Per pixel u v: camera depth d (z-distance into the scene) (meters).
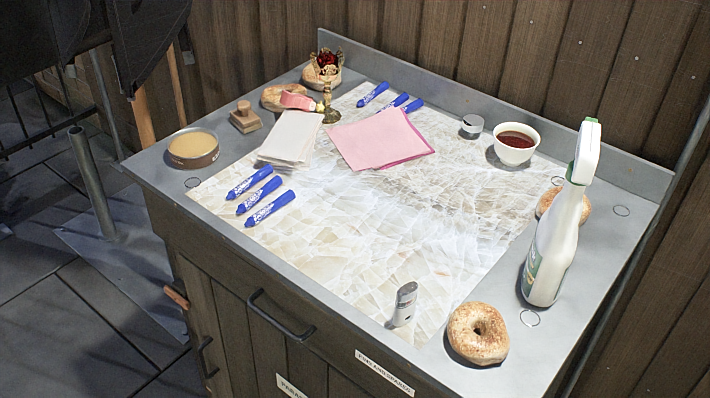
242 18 1.623
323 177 1.080
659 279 1.194
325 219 0.997
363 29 1.368
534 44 1.114
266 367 1.186
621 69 1.028
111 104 2.455
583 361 1.405
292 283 0.896
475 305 0.830
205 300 1.214
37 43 1.898
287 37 1.555
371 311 0.856
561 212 0.786
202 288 1.190
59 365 1.747
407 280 0.902
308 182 1.068
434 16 1.224
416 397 0.865
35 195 2.312
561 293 0.892
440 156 1.139
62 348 1.792
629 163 1.049
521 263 0.936
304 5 1.451
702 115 0.948
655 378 1.330
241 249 0.949
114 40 1.206
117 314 1.895
